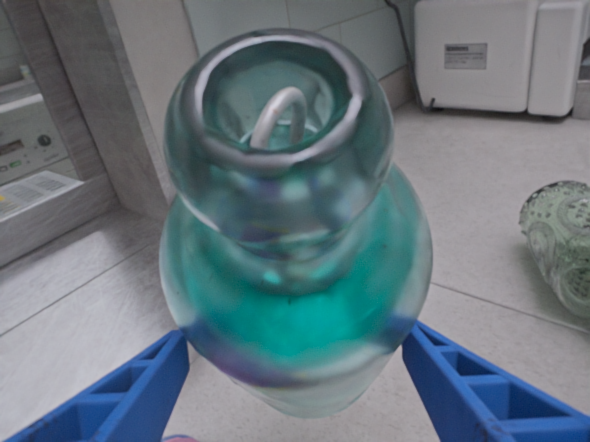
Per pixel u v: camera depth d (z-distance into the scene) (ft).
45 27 1.407
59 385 0.965
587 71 1.936
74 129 1.545
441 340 0.316
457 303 1.081
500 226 1.329
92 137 1.599
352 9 1.978
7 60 5.952
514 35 1.831
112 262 1.379
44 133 4.725
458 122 2.116
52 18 1.357
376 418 0.850
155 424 0.277
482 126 2.026
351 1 1.960
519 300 1.056
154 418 0.276
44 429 0.224
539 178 1.538
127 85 1.274
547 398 0.227
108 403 0.246
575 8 1.658
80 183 1.608
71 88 1.508
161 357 0.306
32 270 1.414
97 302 1.209
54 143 4.825
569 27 1.697
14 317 1.209
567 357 0.898
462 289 1.120
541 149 1.729
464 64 2.017
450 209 1.456
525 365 0.898
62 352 1.056
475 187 1.555
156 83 1.350
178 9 1.352
